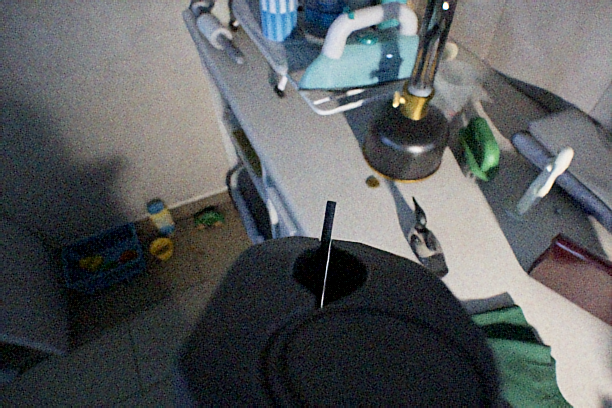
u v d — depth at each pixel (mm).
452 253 547
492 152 595
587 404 422
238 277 90
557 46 734
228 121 1303
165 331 1288
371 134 609
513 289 515
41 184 1155
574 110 713
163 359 1225
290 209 599
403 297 92
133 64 1042
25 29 876
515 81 861
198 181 1506
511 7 796
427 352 70
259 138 680
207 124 1329
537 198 562
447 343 74
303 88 655
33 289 1155
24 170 1099
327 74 641
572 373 443
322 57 627
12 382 1171
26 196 1161
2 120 985
